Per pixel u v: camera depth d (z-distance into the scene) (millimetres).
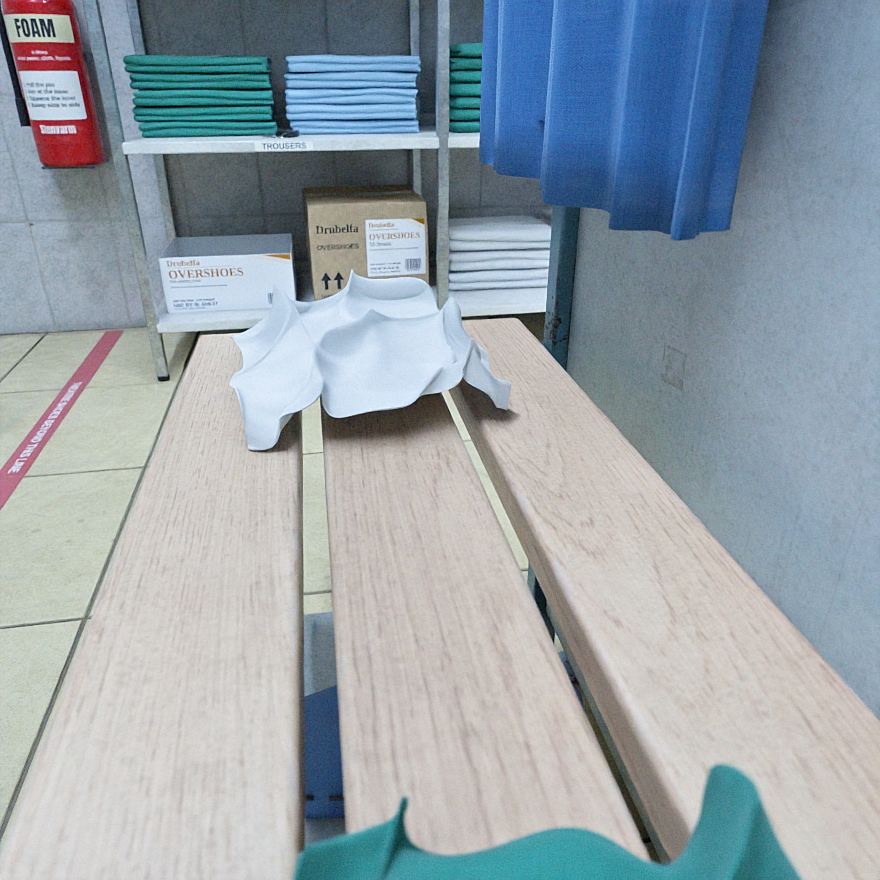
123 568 329
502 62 495
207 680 268
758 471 382
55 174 1836
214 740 244
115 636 289
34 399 1593
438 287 1693
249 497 384
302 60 1549
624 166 325
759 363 374
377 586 317
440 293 1700
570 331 653
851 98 296
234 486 395
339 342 468
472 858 189
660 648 282
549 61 473
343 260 1683
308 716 562
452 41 1851
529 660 277
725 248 396
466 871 186
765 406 372
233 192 1927
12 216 1863
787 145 338
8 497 1220
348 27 1798
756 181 364
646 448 516
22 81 1619
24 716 804
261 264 1676
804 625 355
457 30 1842
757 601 307
